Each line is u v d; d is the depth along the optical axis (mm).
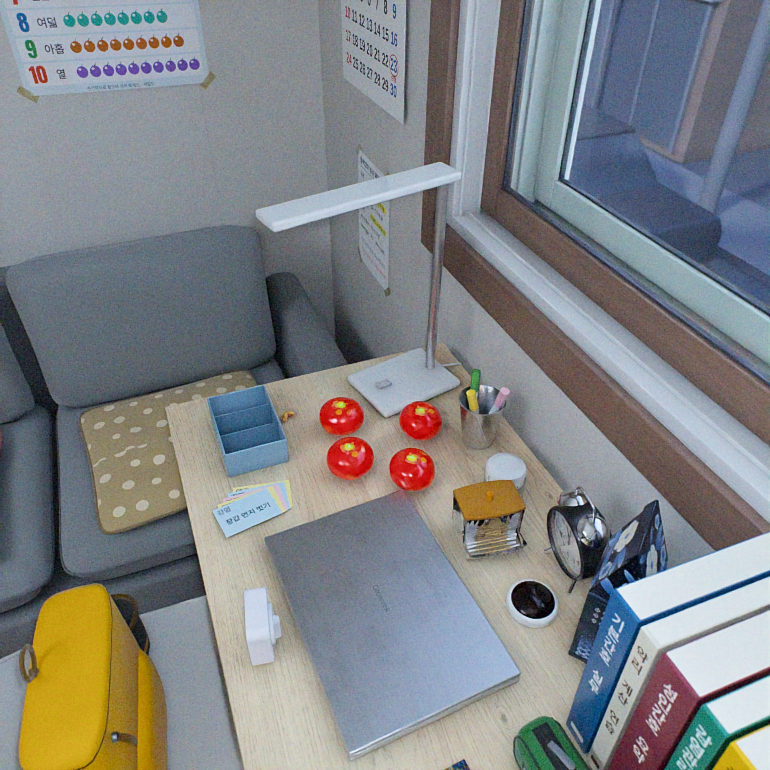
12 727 1043
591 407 956
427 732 773
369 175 1635
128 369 1708
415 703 777
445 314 1404
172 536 1474
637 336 941
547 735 715
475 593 913
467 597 885
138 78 1652
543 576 935
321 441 1143
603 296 991
